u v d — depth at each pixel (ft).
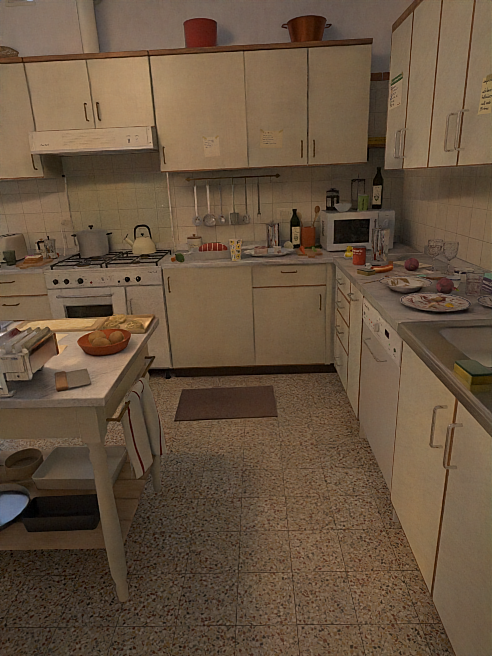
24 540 4.903
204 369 10.549
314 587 5.065
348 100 9.154
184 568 5.387
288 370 10.512
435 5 5.924
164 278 9.603
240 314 9.836
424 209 9.410
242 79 9.068
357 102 9.163
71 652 4.476
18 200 11.024
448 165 5.694
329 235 9.837
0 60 9.016
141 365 5.755
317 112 9.240
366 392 7.061
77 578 5.314
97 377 4.306
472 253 7.366
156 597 5.027
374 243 8.200
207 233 11.195
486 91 4.693
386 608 4.785
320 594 4.977
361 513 6.133
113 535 4.645
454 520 3.890
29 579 5.329
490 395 3.381
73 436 4.235
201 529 5.976
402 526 5.391
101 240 10.493
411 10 6.809
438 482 4.222
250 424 8.463
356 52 8.868
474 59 4.934
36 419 4.182
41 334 4.178
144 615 4.825
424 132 6.452
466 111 5.101
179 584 5.177
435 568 4.361
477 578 3.496
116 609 4.907
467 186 7.463
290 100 9.176
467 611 3.693
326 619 4.695
